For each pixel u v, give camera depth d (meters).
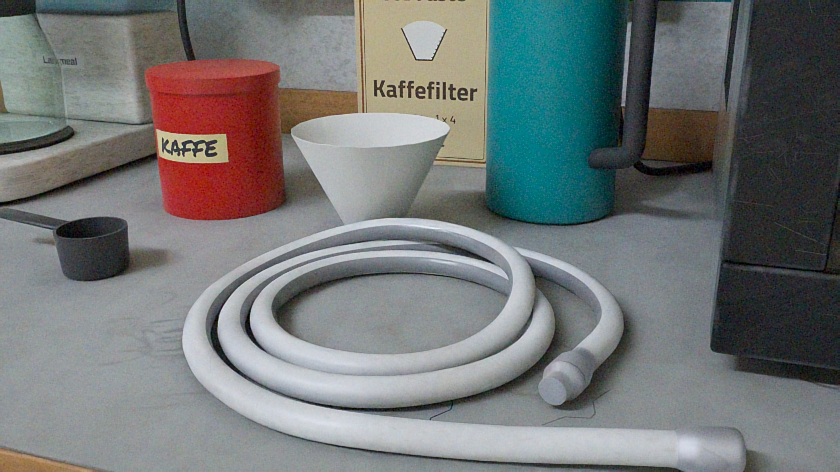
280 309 0.484
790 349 0.386
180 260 0.559
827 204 0.360
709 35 0.770
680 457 0.324
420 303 0.490
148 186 0.730
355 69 0.896
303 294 0.504
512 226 0.622
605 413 0.375
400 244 0.549
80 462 0.342
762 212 0.370
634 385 0.399
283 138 0.906
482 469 0.336
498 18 0.598
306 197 0.696
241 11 0.917
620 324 0.433
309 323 0.466
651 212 0.652
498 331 0.417
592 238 0.596
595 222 0.630
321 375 0.379
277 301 0.468
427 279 0.525
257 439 0.357
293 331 0.456
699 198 0.686
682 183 0.729
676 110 0.787
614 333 0.420
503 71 0.604
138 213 0.657
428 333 0.453
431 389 0.373
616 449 0.327
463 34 0.745
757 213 0.370
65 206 0.676
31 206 0.676
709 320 0.466
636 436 0.328
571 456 0.329
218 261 0.557
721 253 0.384
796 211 0.365
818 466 0.337
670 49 0.785
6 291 0.511
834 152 0.352
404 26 0.757
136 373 0.413
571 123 0.594
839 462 0.339
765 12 0.343
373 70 0.779
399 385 0.372
